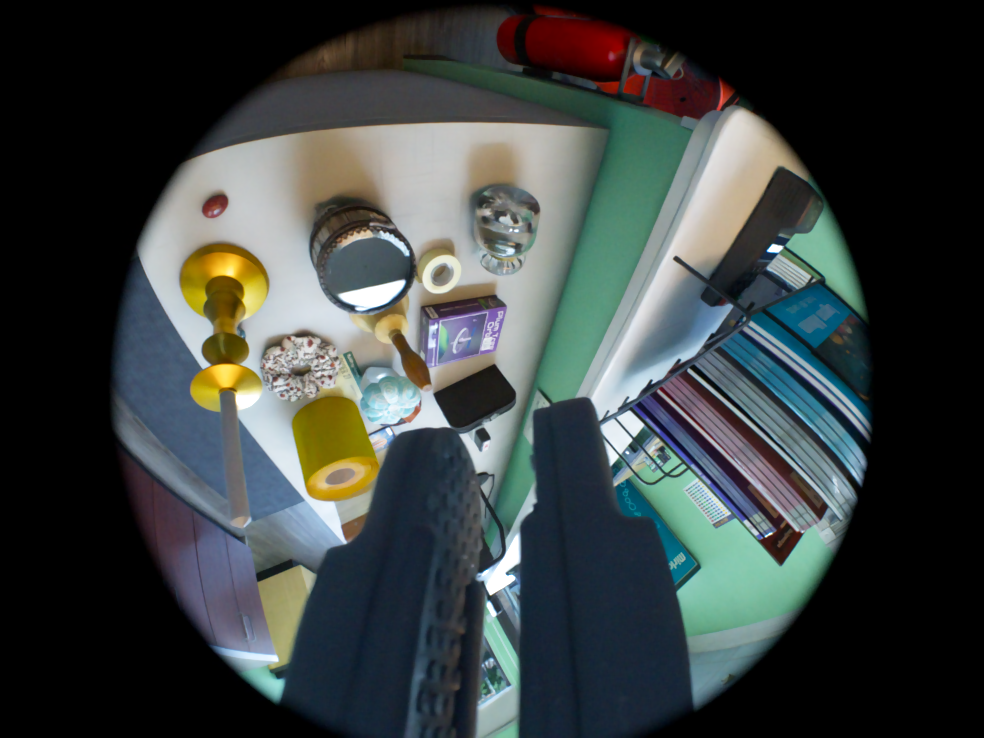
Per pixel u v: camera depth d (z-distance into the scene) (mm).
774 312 308
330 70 795
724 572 2644
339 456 442
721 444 355
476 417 598
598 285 552
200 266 280
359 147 296
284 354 395
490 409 605
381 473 56
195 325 326
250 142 244
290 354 401
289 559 2787
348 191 320
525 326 634
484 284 506
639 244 458
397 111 344
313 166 287
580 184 460
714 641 2852
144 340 1009
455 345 517
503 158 377
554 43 460
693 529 2846
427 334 477
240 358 259
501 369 698
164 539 1209
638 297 365
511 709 3348
